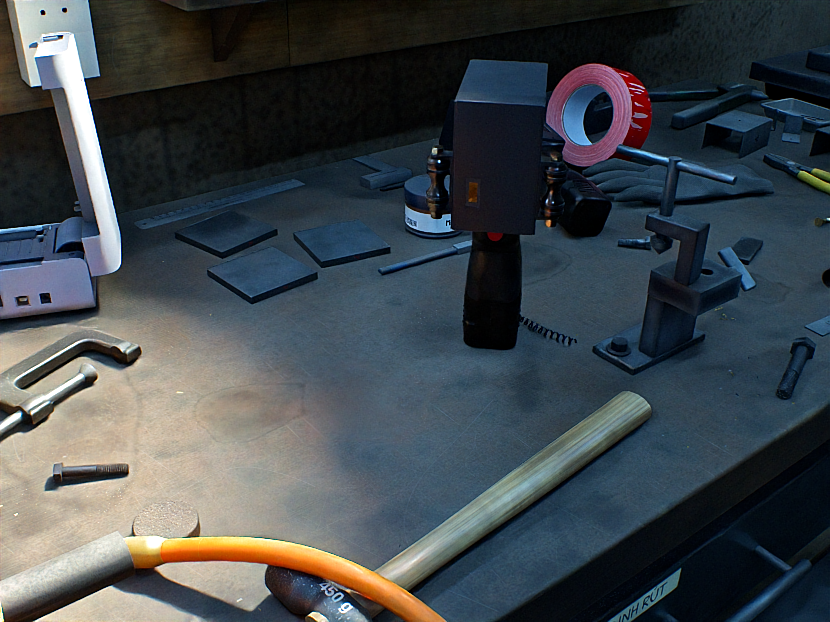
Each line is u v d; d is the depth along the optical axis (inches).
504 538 22.11
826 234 38.90
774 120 52.22
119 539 18.55
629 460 24.88
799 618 51.64
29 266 30.03
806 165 46.84
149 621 19.62
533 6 49.59
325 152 46.53
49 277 30.36
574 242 37.71
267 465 24.47
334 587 19.20
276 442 25.38
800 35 70.63
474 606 20.17
